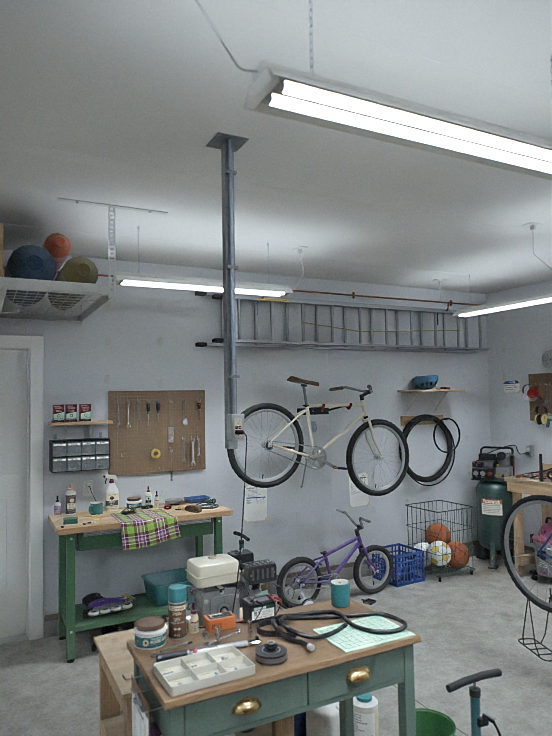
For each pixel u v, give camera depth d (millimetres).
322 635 2062
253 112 2203
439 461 5858
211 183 2917
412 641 2072
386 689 3294
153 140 2425
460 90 2067
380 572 5370
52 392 4218
